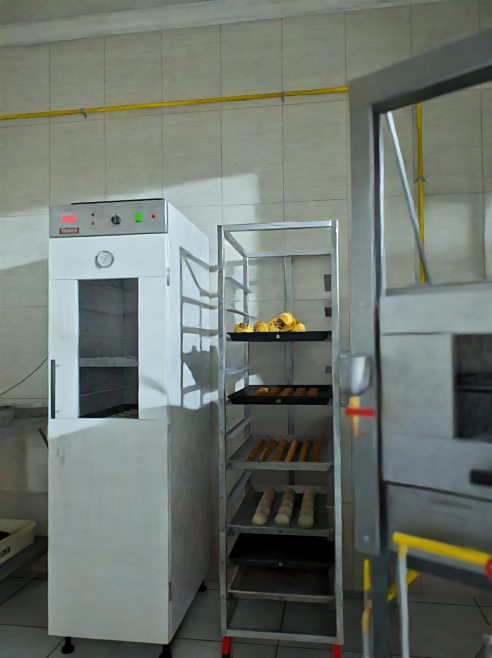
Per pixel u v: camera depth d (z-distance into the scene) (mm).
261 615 2375
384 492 1151
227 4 2728
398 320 1100
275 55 2740
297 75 2719
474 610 2402
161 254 2010
